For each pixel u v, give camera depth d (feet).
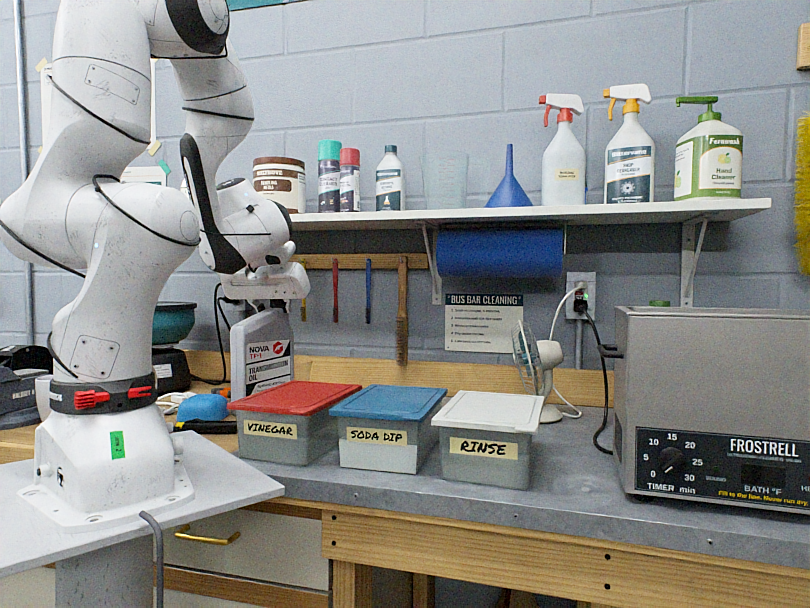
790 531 2.229
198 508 2.081
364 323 4.894
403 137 4.721
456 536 2.574
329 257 4.885
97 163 2.294
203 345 5.379
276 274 3.813
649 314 2.399
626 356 2.454
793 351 2.261
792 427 2.274
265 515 3.002
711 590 2.280
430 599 4.621
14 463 2.591
